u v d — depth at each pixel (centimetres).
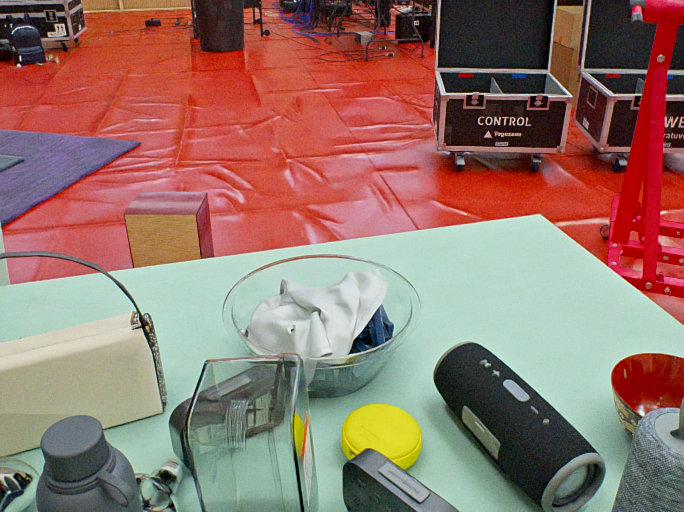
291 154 413.9
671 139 370.2
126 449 73.0
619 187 364.8
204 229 270.2
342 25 865.7
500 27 412.3
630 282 252.0
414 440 69.7
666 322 95.1
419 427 72.4
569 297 101.3
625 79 411.1
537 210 337.2
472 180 374.2
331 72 618.8
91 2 989.1
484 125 368.2
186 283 105.3
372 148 423.9
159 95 545.2
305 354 76.4
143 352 72.9
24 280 274.8
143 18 929.4
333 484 68.6
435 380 77.0
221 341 91.3
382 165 396.0
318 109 505.7
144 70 629.8
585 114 403.0
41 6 681.1
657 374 76.5
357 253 114.3
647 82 243.5
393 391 81.8
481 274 107.7
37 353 68.6
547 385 82.7
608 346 90.0
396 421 71.4
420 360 87.4
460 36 415.5
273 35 799.2
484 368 72.4
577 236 310.6
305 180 374.6
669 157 408.7
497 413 67.4
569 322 95.2
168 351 89.2
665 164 397.6
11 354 68.4
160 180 375.2
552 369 85.6
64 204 345.3
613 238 275.9
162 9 1007.0
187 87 569.1
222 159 406.1
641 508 51.4
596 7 409.0
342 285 81.9
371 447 68.2
